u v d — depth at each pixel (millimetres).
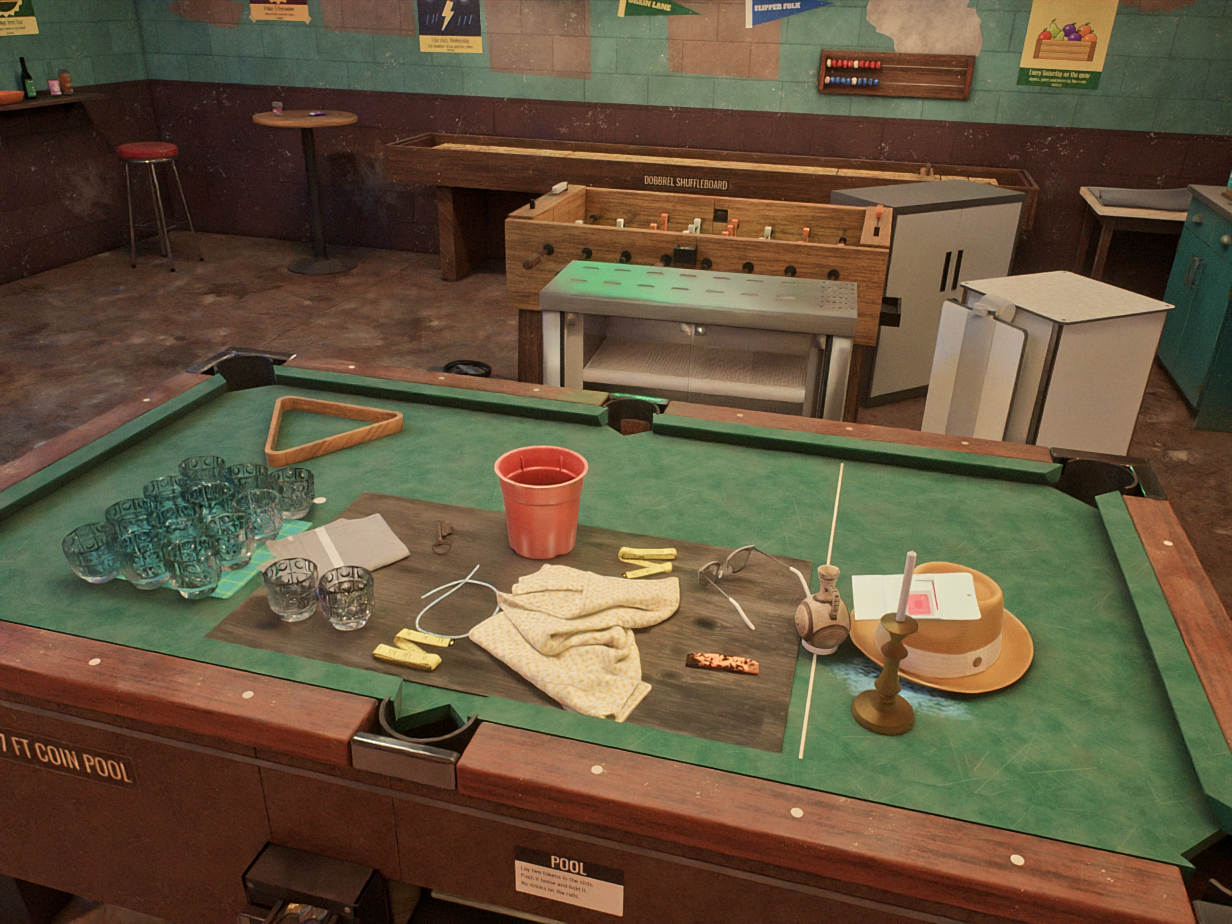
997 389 2845
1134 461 2059
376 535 1775
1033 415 2857
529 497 1654
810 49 5559
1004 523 1891
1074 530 1873
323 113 5979
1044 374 2794
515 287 3711
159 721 1333
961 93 5433
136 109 6667
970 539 1833
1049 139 5434
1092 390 2888
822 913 1185
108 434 2073
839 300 2612
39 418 4080
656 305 2568
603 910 1287
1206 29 5030
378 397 2396
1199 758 1259
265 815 1392
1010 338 2767
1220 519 3513
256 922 1363
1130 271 5612
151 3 6493
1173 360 4598
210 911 1533
